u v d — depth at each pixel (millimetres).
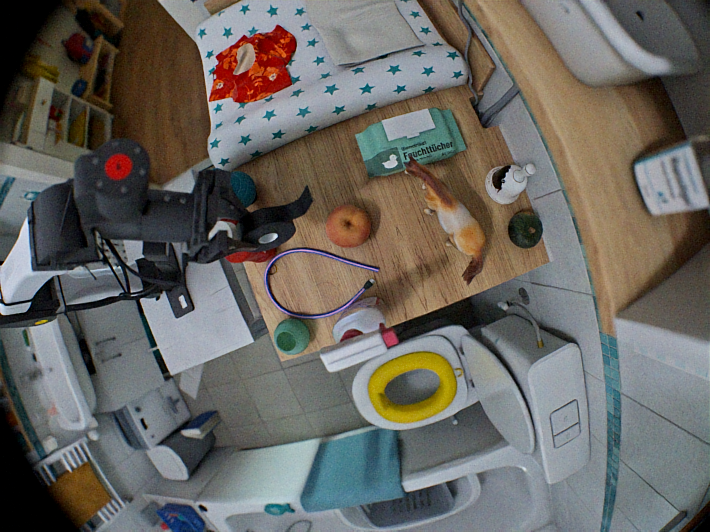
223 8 492
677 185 116
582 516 555
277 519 1191
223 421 1448
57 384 648
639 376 326
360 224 479
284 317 546
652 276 158
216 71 501
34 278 149
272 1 483
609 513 398
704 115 128
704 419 176
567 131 158
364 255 546
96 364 848
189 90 1447
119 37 1427
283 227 370
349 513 1134
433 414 992
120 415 968
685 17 92
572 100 158
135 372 1083
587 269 430
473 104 571
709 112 121
